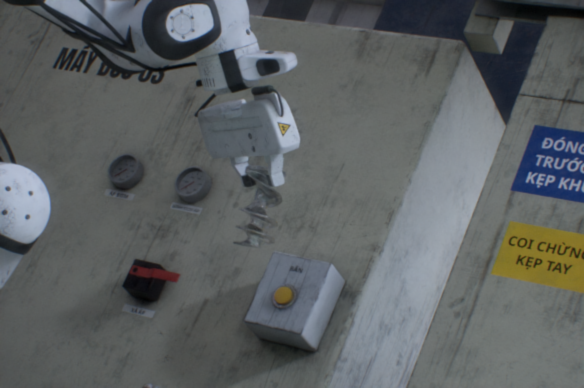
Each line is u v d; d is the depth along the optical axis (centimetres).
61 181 296.6
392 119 273.2
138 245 281.0
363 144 272.9
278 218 271.7
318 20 709.0
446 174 278.4
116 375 267.8
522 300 237.1
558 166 247.0
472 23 274.8
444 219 280.8
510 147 252.5
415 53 279.0
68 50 314.7
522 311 236.1
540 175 247.4
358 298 256.9
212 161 284.4
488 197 249.2
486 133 291.3
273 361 256.7
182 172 282.6
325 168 273.4
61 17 187.7
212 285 269.8
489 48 276.0
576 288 234.5
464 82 278.7
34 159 302.5
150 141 293.0
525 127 253.4
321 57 287.2
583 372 227.0
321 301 252.8
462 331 238.4
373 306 261.0
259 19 298.4
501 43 275.6
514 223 244.7
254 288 265.9
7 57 320.8
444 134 274.8
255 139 200.6
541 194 245.5
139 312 272.9
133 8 196.1
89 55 311.5
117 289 277.6
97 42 191.9
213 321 265.7
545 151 249.4
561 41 259.6
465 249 245.8
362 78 280.8
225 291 268.0
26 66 317.1
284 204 272.8
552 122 251.9
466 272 243.5
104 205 289.2
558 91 254.6
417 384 236.7
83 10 199.2
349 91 280.4
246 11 201.2
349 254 261.9
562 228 240.9
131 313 273.5
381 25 332.0
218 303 267.3
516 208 246.1
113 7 202.0
